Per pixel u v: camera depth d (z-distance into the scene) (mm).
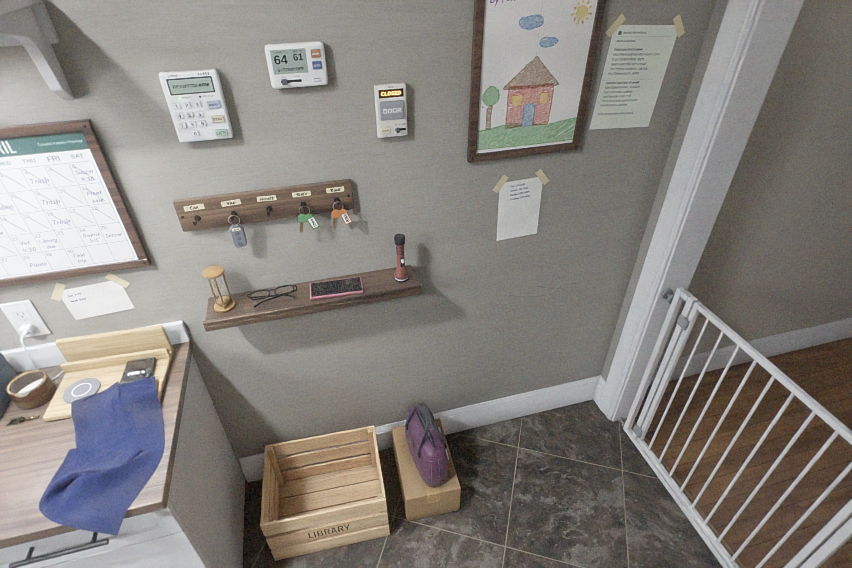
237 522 1665
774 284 2077
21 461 1111
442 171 1340
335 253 1402
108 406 1205
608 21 1220
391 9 1074
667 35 1282
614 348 1988
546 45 1202
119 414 1203
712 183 1434
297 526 1549
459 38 1148
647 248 1687
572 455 1962
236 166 1183
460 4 1105
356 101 1169
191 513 1231
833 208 1885
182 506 1177
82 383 1271
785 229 1882
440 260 1519
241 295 1378
